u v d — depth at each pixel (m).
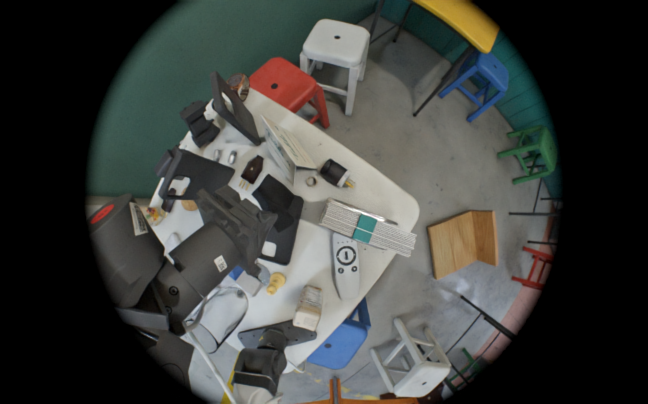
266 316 0.350
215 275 0.136
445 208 1.083
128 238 0.071
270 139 0.289
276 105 0.380
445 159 1.104
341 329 0.603
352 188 0.368
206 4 0.336
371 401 0.757
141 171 0.565
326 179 0.369
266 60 0.814
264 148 0.373
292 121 0.377
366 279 0.357
